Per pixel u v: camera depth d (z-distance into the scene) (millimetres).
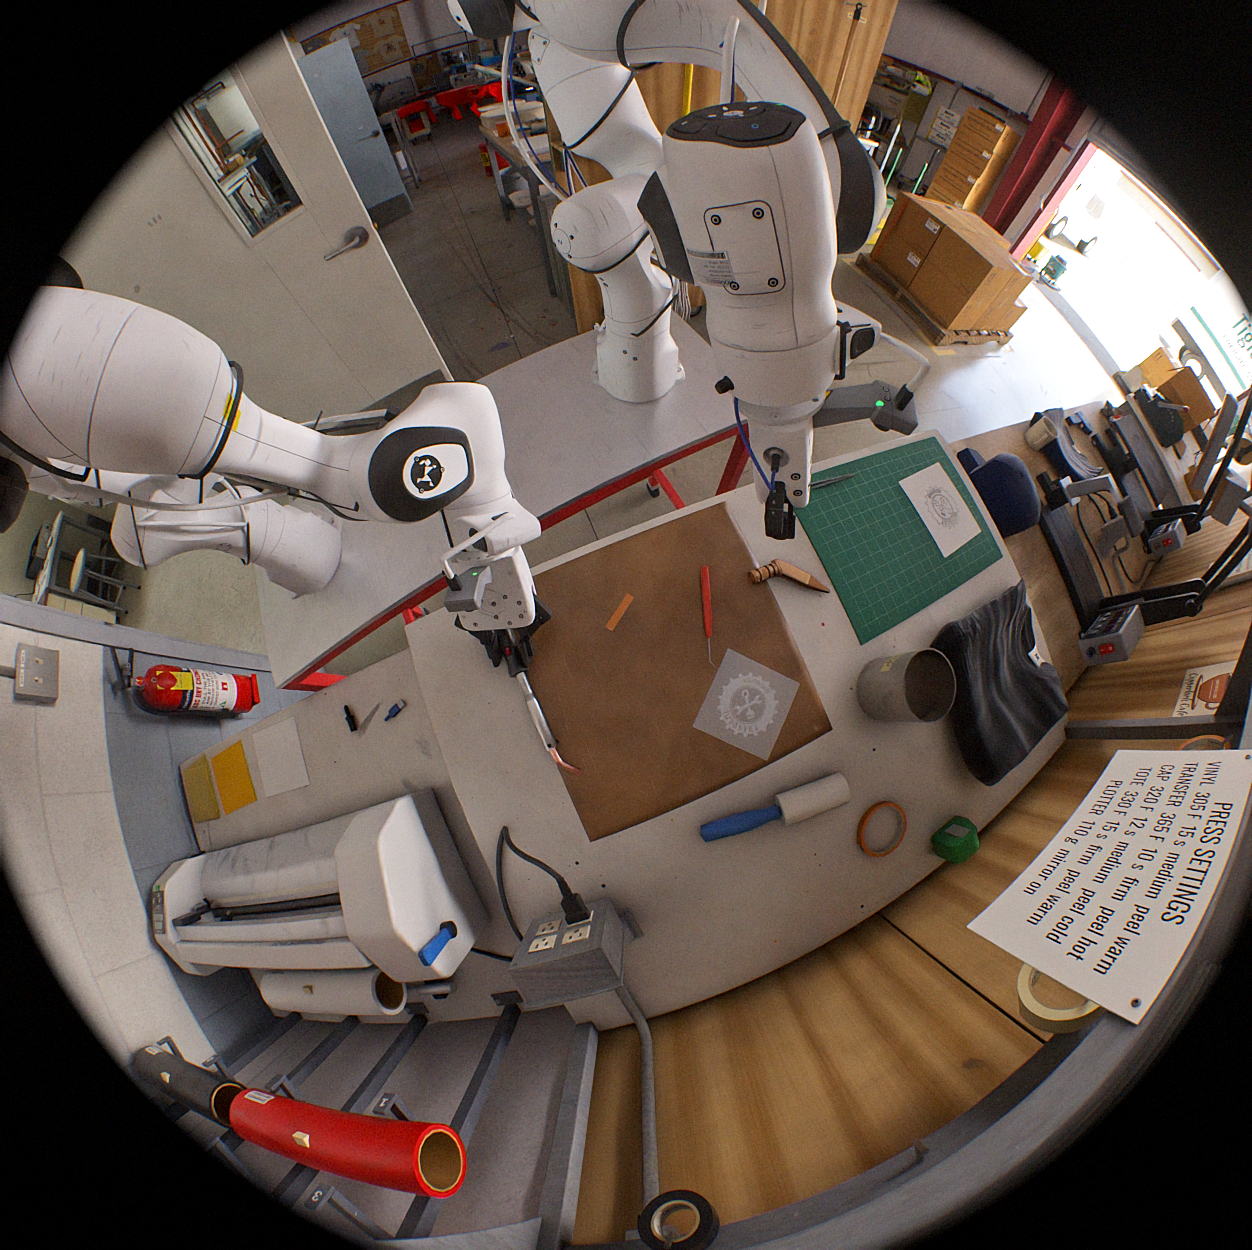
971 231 1304
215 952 300
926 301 1787
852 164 124
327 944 335
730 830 476
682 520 599
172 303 470
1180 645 389
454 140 3194
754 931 467
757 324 178
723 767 523
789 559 587
